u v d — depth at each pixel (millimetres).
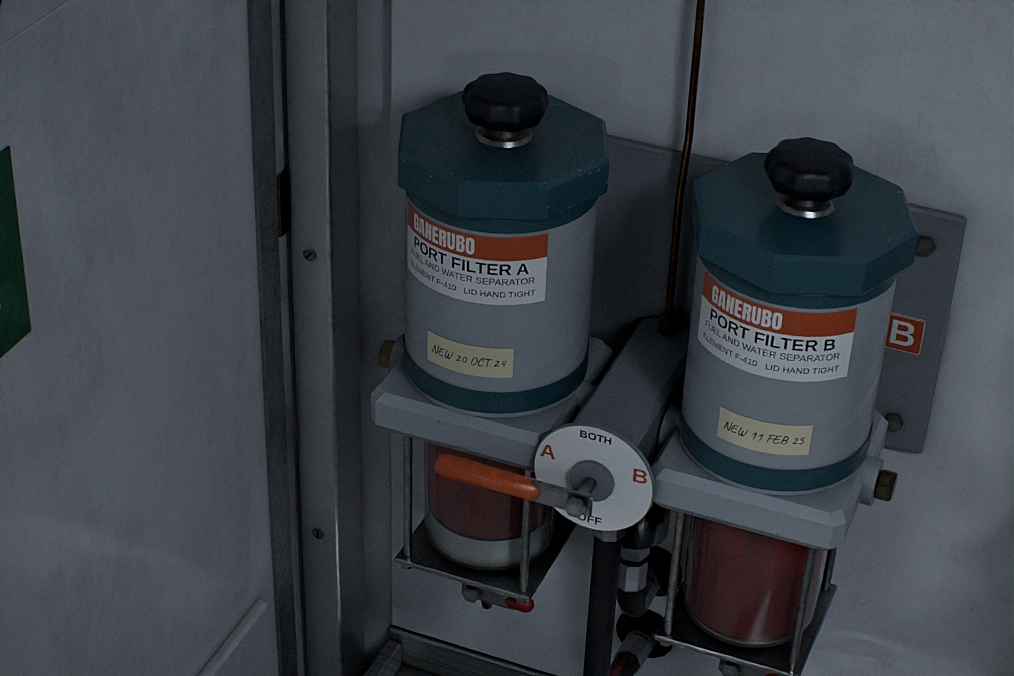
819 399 1212
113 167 1206
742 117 1305
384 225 1489
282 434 1558
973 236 1284
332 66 1375
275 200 1436
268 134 1397
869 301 1184
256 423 1513
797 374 1199
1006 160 1245
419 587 1668
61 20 1104
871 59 1245
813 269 1150
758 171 1236
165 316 1324
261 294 1457
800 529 1253
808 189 1167
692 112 1295
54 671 1291
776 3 1250
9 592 1209
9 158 1086
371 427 1607
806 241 1162
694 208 1218
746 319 1189
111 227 1223
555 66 1341
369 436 1613
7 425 1160
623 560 1466
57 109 1126
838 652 1524
